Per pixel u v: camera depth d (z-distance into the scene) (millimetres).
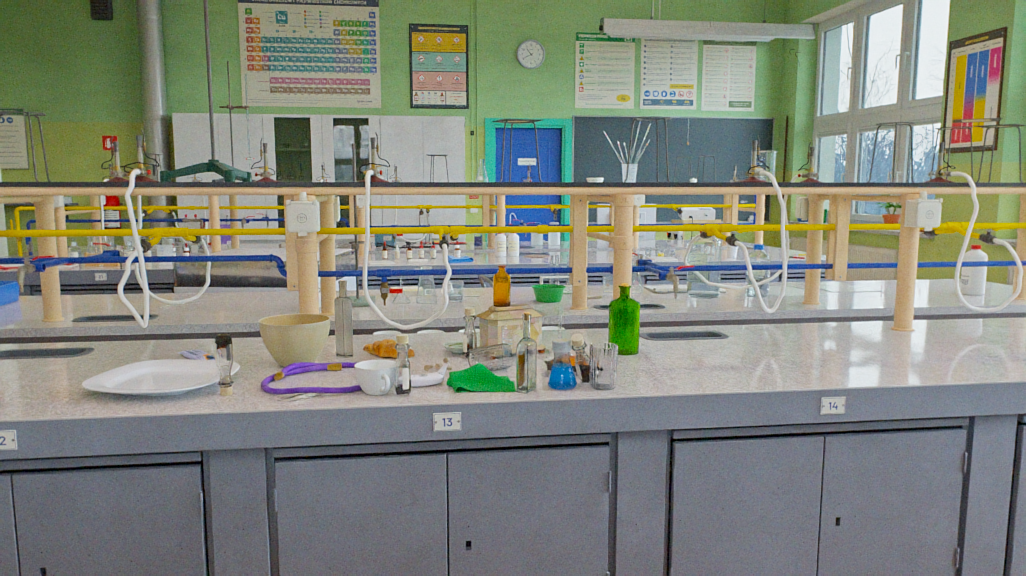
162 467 1612
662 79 8538
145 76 7543
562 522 1746
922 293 3337
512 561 1742
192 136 7605
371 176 2307
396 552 1701
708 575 1815
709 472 1780
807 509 1828
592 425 1698
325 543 1676
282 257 3722
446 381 1830
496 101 8324
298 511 1658
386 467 1672
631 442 1743
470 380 1775
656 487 1767
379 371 1680
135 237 2071
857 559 1865
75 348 2189
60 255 4858
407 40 8112
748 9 8571
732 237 2475
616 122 8513
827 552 1851
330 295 2766
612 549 1793
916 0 6730
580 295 2893
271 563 1685
